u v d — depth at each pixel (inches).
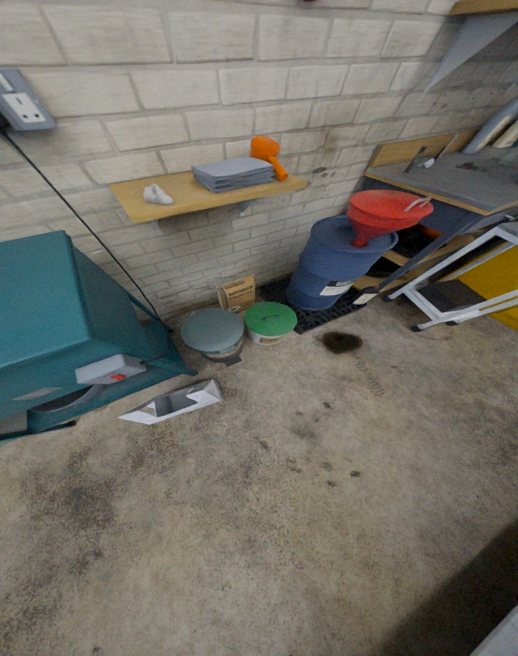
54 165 18.84
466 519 30.43
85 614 25.57
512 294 32.01
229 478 33.70
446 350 47.88
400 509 31.18
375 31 19.76
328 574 27.34
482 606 25.62
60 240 19.24
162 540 29.43
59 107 15.93
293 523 30.36
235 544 29.11
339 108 24.72
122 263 32.12
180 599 26.20
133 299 34.65
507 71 29.87
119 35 14.24
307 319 45.15
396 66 23.24
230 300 46.64
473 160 36.35
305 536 29.53
